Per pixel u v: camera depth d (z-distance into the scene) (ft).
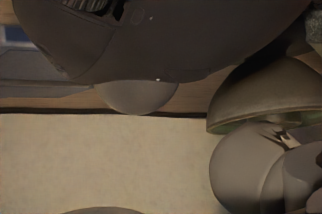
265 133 0.474
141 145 2.280
